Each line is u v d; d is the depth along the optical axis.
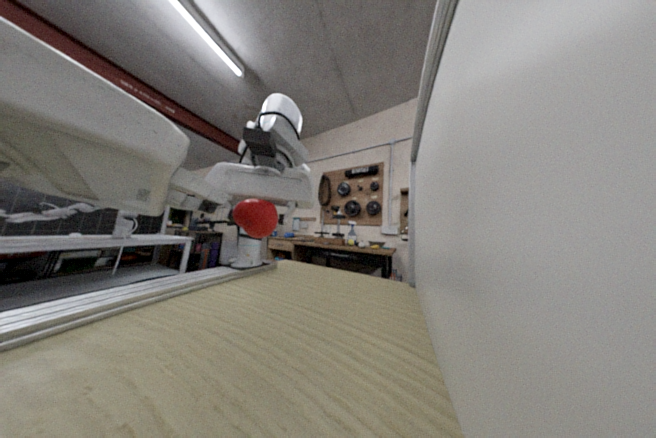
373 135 1.803
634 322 0.062
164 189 0.161
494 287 0.120
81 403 0.286
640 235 0.059
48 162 0.145
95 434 0.249
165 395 0.274
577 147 0.074
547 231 0.081
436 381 0.310
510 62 0.124
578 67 0.081
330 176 2.016
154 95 1.878
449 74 0.288
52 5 1.428
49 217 2.001
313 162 2.213
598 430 0.078
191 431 0.233
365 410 0.250
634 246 0.060
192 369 0.307
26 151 0.136
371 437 0.227
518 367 0.109
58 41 1.564
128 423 0.252
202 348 0.348
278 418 0.237
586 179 0.070
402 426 0.242
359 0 1.072
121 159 0.123
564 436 0.092
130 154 0.115
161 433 0.236
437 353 0.342
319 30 1.188
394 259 1.539
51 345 0.411
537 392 0.100
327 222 1.957
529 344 0.098
